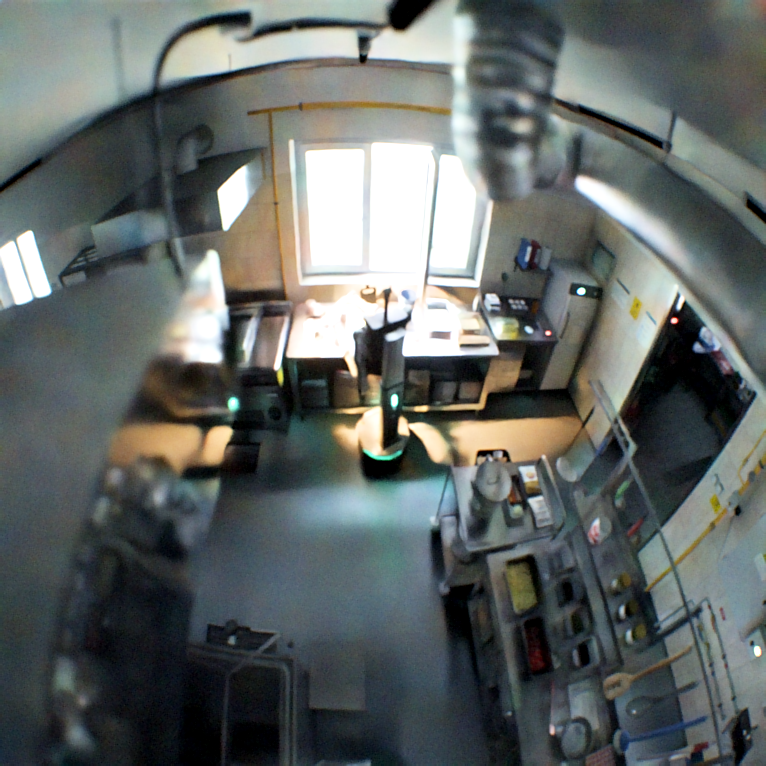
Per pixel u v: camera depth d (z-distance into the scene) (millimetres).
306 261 3861
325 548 2911
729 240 475
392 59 2492
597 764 1084
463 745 1865
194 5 399
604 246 3368
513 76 539
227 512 3027
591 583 2665
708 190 1663
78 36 233
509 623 1753
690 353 3933
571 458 3672
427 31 966
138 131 2412
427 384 3700
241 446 3585
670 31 215
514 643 1670
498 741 1732
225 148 2783
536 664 1569
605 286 3435
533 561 1931
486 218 3605
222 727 1166
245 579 2629
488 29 507
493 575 1961
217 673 1375
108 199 2726
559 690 1447
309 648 2327
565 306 3544
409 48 1568
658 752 1411
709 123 454
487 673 2068
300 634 2392
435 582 2758
